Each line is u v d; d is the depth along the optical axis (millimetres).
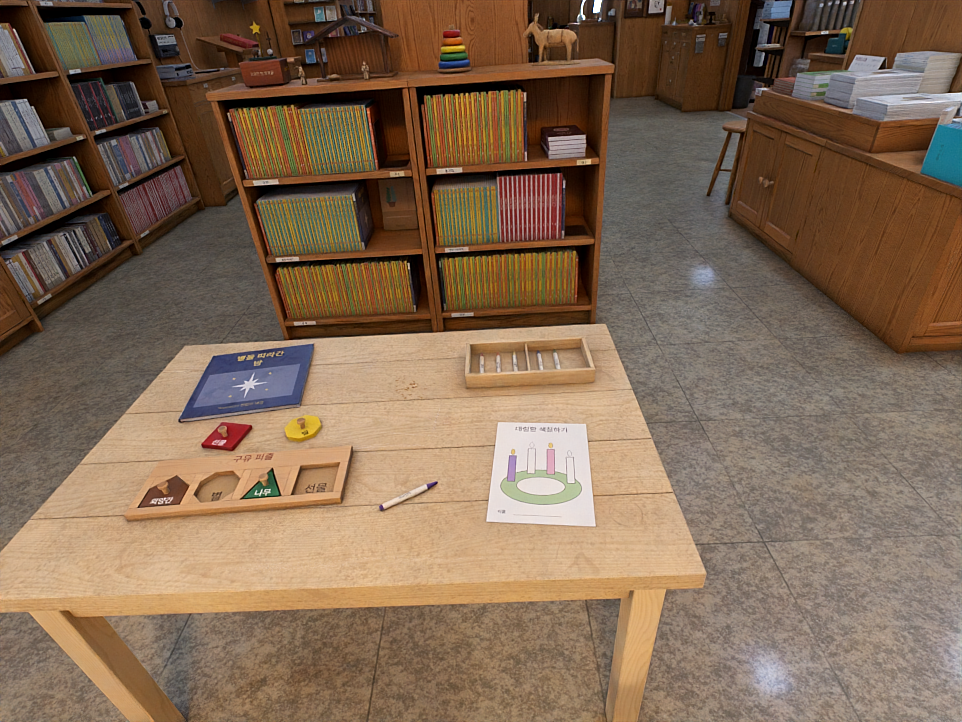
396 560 681
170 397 1022
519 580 647
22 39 2606
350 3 6731
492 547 689
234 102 1825
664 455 1528
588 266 2126
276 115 1753
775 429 1590
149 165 3402
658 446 1560
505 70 1706
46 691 1077
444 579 654
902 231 1824
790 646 1060
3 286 2259
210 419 956
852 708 962
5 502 1534
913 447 1493
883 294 1929
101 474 852
